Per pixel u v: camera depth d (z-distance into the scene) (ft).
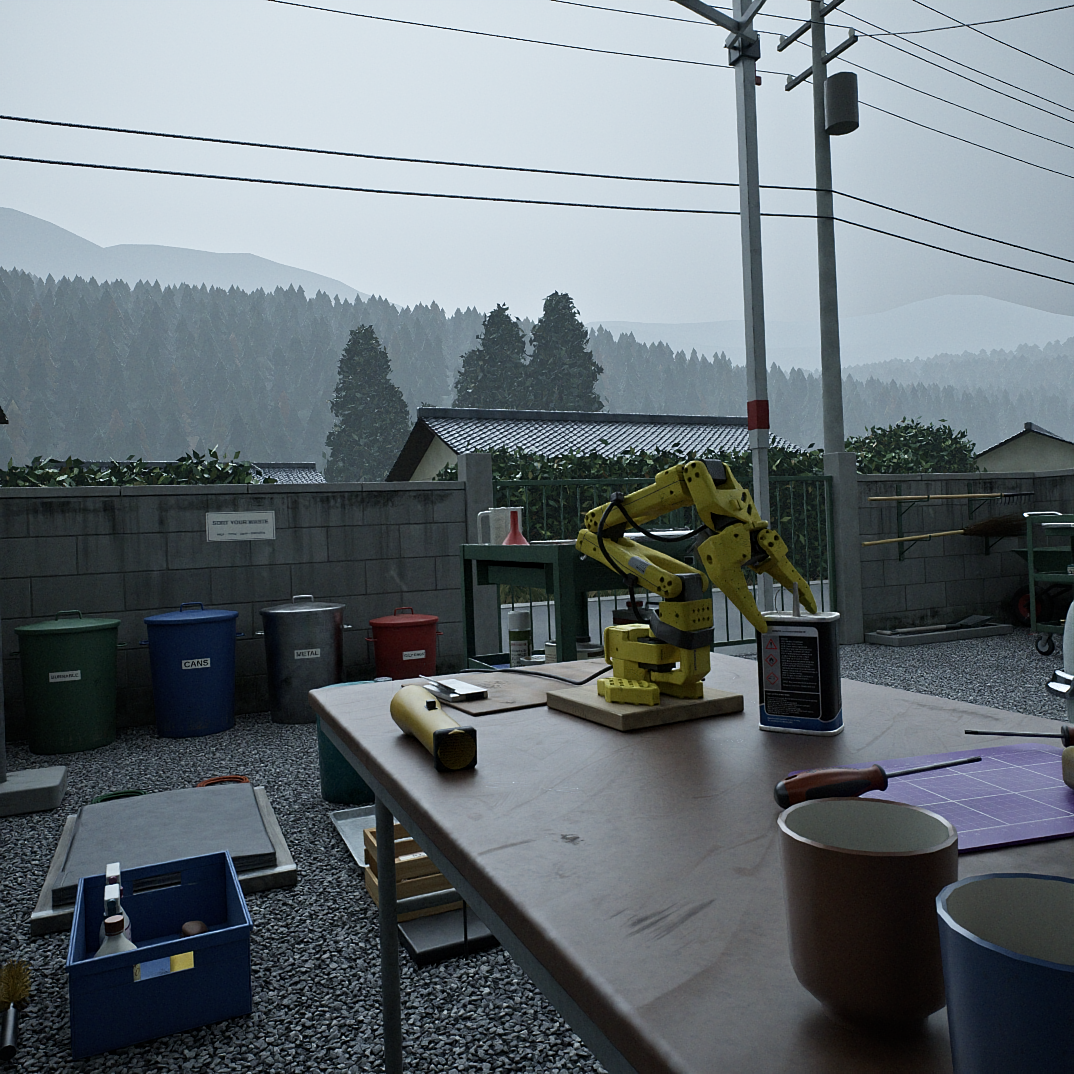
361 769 2.939
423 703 2.704
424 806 2.092
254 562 15.088
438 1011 5.434
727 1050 1.076
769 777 2.204
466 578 9.070
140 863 7.334
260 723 14.156
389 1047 3.594
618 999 1.204
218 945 5.392
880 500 19.863
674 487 2.809
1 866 8.238
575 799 2.088
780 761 2.346
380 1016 5.390
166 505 14.549
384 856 3.594
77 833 8.345
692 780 2.204
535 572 7.582
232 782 10.728
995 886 0.969
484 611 16.645
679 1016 1.153
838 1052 1.064
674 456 43.777
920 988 1.053
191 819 8.554
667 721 2.825
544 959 1.410
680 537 2.971
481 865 1.711
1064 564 20.129
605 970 1.280
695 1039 1.101
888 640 19.789
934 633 19.977
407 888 6.579
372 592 15.894
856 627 20.288
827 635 2.598
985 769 2.170
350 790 9.640
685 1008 1.172
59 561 13.913
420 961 5.964
